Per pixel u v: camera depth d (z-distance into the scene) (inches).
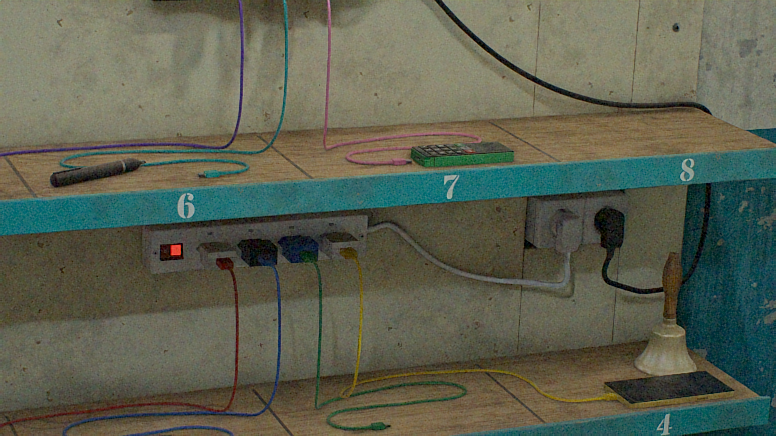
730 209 101.56
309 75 89.35
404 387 93.42
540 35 93.44
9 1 82.90
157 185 79.77
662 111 96.91
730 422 92.86
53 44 84.21
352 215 90.68
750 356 105.00
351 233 90.88
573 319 99.12
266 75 88.52
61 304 87.97
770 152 89.03
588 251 98.23
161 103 86.96
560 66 94.38
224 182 80.65
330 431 87.77
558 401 92.49
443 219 94.39
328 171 83.05
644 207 98.76
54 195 77.70
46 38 84.01
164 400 90.53
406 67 91.16
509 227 95.99
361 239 91.18
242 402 90.70
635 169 86.44
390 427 88.52
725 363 104.48
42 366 88.52
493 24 92.27
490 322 97.22
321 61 89.38
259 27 87.69
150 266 87.44
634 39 95.55
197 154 84.90
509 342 98.02
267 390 92.30
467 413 90.55
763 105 100.40
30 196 77.42
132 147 85.60
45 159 83.01
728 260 102.50
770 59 99.71
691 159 87.43
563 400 92.41
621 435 90.56
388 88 91.12
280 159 84.67
